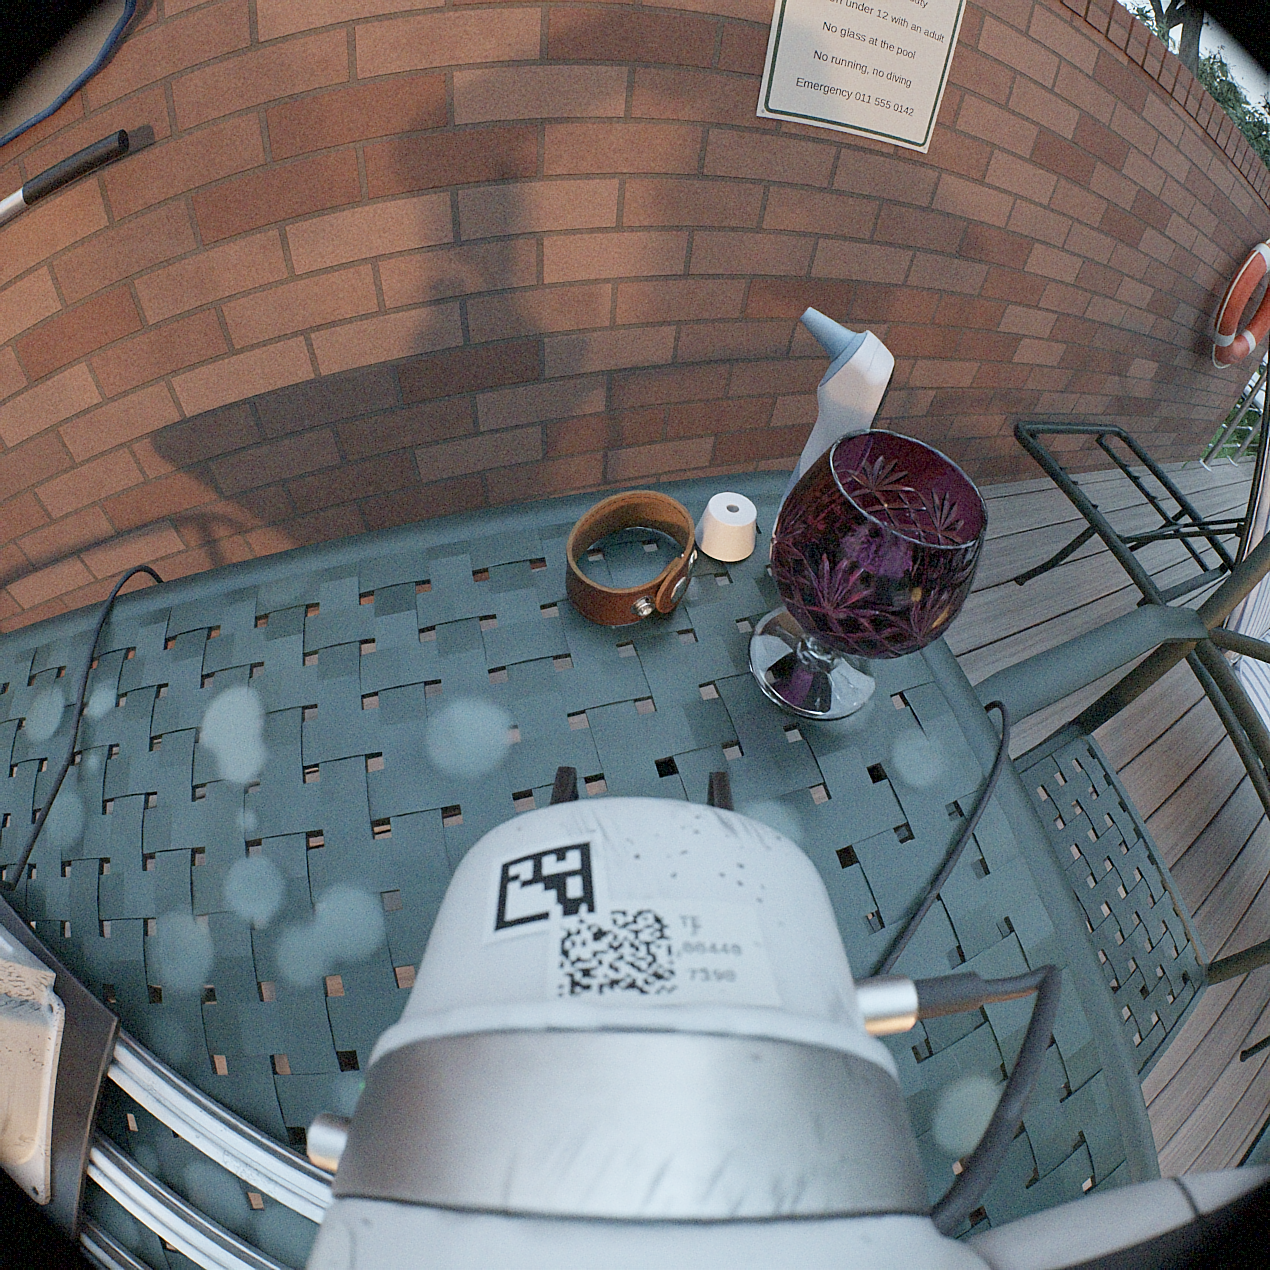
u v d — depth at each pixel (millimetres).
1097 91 567
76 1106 110
